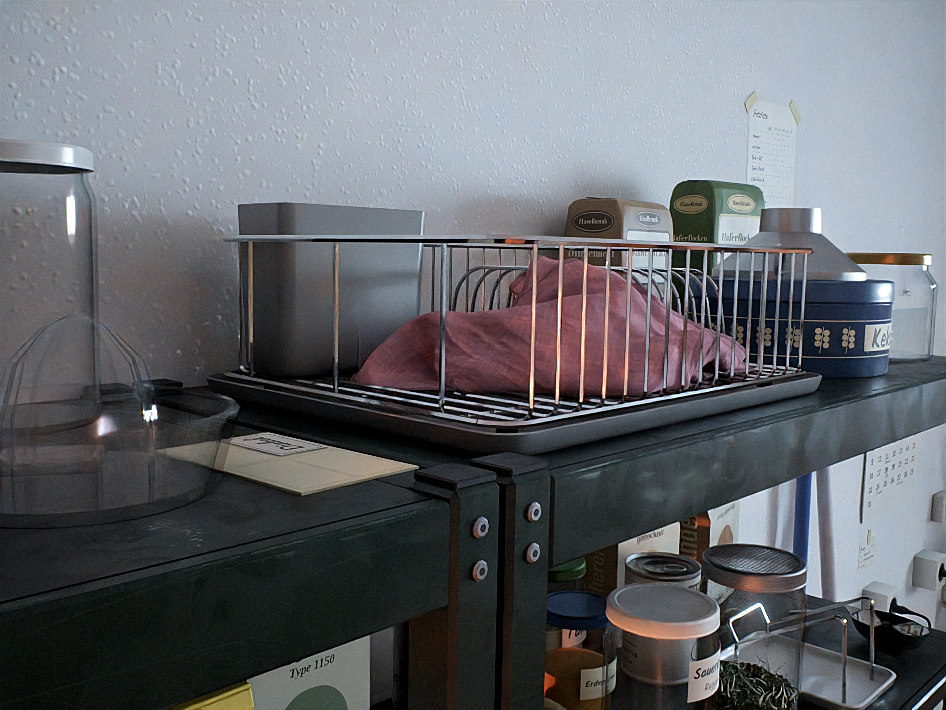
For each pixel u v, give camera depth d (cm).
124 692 28.2
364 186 80.3
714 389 60.5
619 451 48.6
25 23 59.1
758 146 130.8
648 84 110.0
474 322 59.2
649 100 110.4
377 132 80.8
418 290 68.7
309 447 47.2
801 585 76.7
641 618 65.8
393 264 66.5
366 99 79.6
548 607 81.0
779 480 60.2
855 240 158.9
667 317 55.8
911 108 172.9
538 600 42.6
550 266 64.4
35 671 26.2
